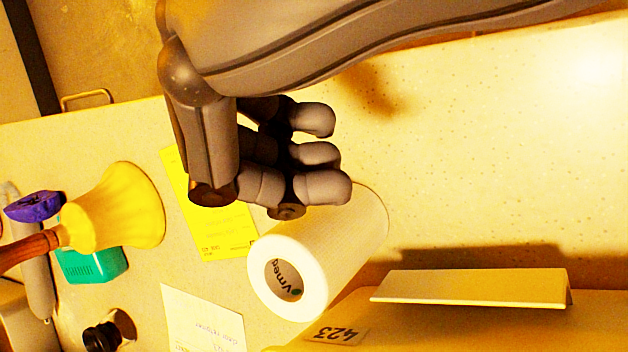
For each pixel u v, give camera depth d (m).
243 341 0.337
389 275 0.210
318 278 0.173
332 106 0.231
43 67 2.023
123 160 0.354
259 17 0.059
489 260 0.209
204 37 0.065
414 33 0.059
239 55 0.063
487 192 0.200
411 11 0.055
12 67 1.921
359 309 0.218
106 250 0.382
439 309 0.197
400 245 0.234
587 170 0.175
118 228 0.327
